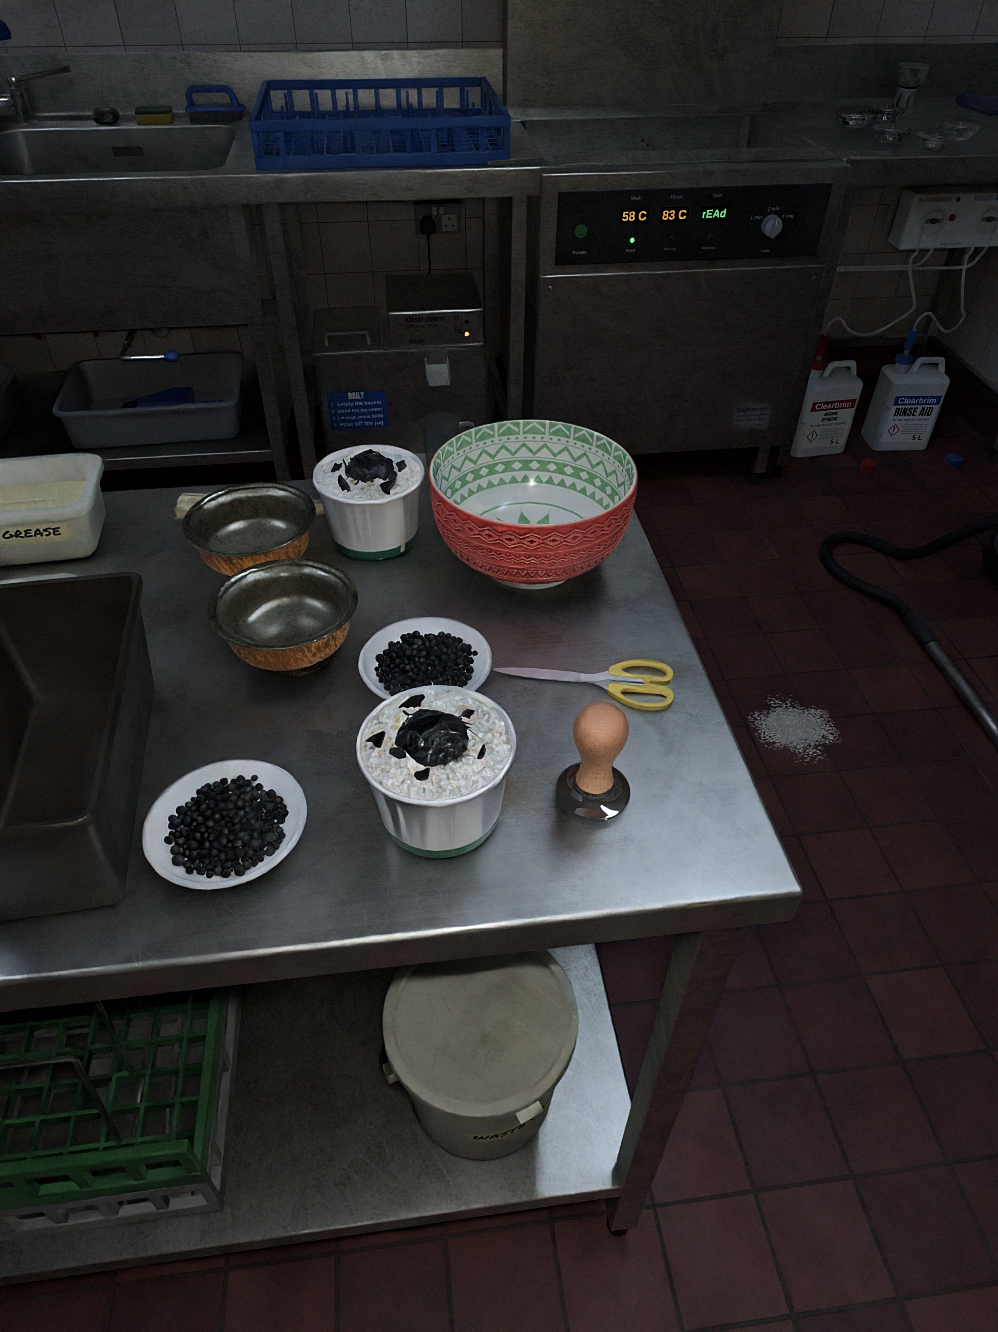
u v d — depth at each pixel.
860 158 2.142
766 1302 1.199
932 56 2.615
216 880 0.627
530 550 0.801
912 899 1.665
